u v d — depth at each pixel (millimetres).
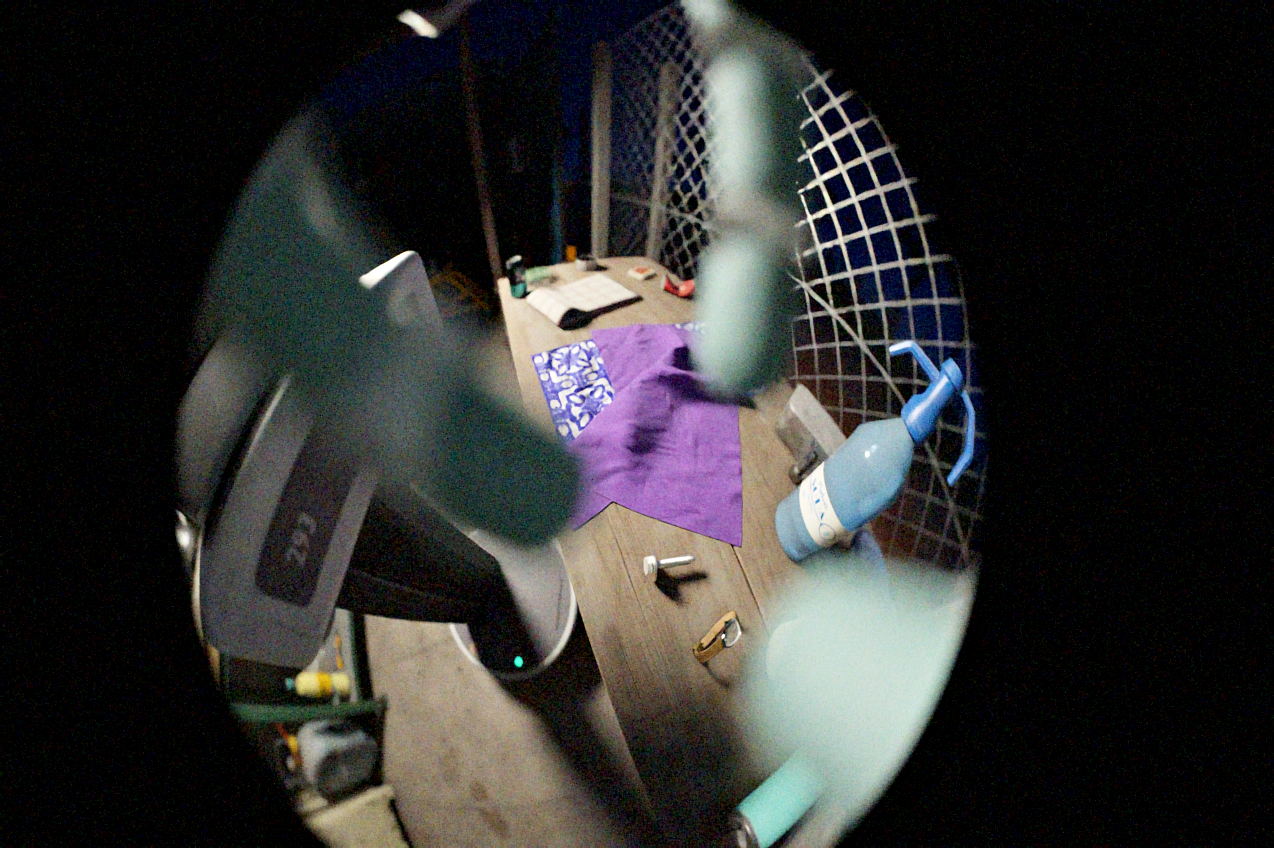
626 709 180
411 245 2902
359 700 424
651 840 299
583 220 2443
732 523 276
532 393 399
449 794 390
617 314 536
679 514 287
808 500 200
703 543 267
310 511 55
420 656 720
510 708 659
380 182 1150
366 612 205
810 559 233
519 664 579
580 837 337
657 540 273
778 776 77
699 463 323
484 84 778
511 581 710
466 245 4454
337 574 70
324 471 64
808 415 287
